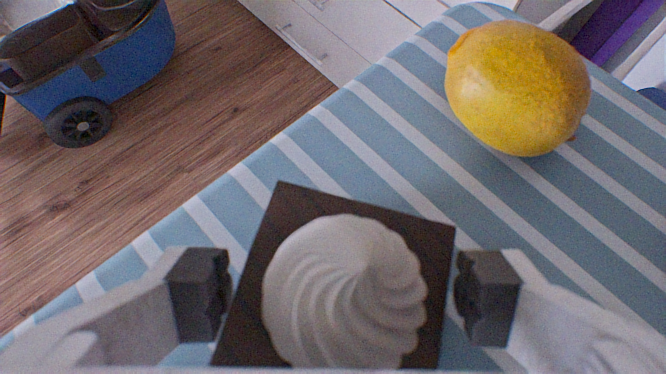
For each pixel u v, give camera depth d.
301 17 1.065
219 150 1.128
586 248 0.144
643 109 0.175
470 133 0.164
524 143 0.136
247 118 1.181
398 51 0.183
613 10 0.899
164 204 1.048
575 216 0.150
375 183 0.151
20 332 0.123
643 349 0.061
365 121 0.164
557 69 0.126
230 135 1.152
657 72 1.043
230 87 1.229
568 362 0.072
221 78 1.242
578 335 0.070
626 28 0.906
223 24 1.345
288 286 0.074
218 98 1.208
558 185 0.155
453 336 0.128
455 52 0.144
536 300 0.076
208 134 1.150
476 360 0.125
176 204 1.049
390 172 0.154
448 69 0.145
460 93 0.139
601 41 0.960
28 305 0.920
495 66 0.129
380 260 0.071
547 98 0.126
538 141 0.134
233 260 0.135
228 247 0.137
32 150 1.097
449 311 0.132
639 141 0.167
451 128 0.165
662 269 0.142
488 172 0.156
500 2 0.603
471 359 0.126
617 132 0.168
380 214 0.102
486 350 0.127
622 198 0.154
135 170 1.087
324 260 0.073
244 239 0.139
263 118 1.184
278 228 0.099
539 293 0.076
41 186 1.051
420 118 0.166
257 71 1.262
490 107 0.133
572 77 0.127
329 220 0.085
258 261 0.095
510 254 0.091
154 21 1.036
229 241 0.138
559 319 0.072
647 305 0.136
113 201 1.044
